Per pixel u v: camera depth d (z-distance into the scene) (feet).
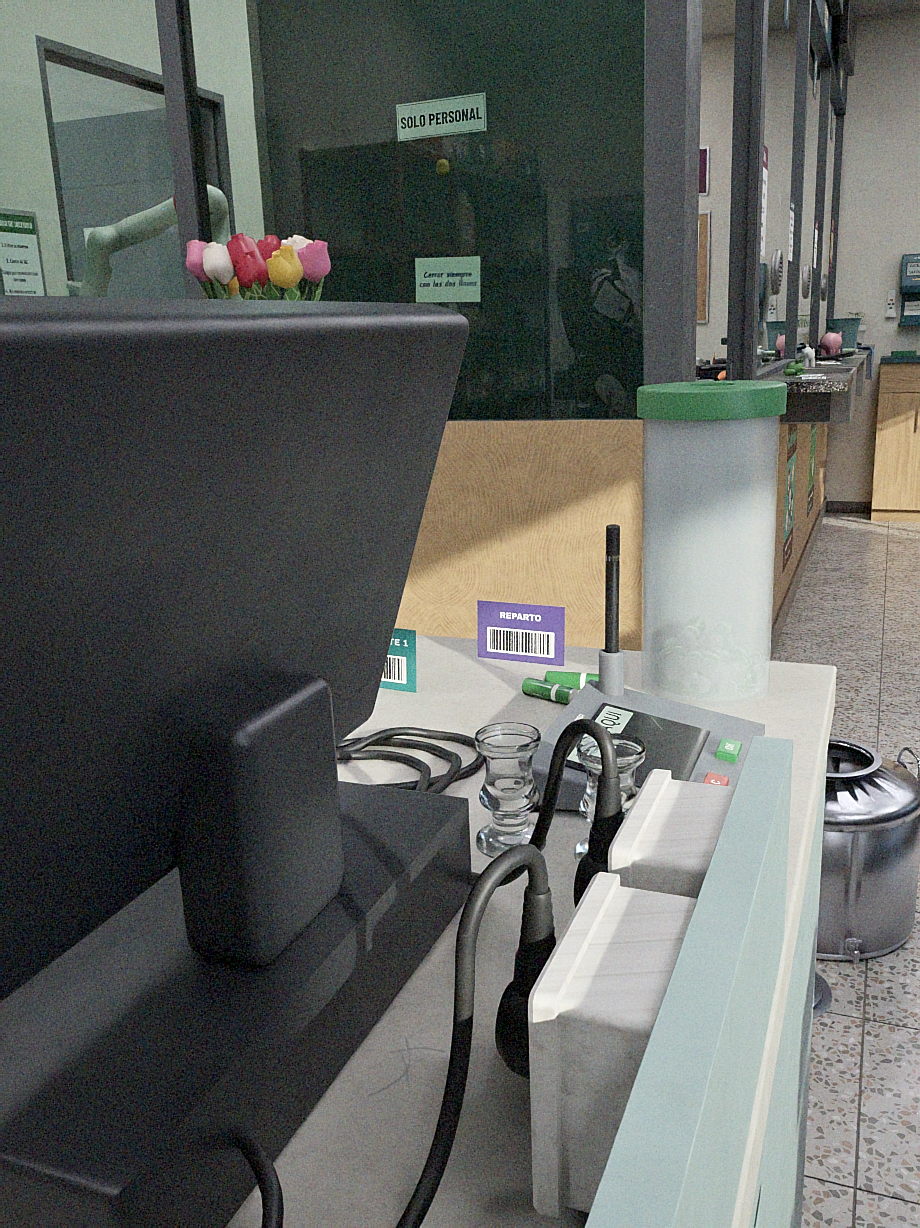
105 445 0.911
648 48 5.907
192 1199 1.097
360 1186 1.232
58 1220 1.024
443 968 1.648
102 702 1.053
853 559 17.399
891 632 13.336
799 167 12.758
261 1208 1.207
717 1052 0.930
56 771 1.023
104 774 1.106
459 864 1.764
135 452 0.954
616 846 1.354
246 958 1.313
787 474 13.299
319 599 1.451
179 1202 1.076
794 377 10.269
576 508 6.759
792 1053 2.277
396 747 2.536
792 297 13.161
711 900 1.162
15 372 0.785
